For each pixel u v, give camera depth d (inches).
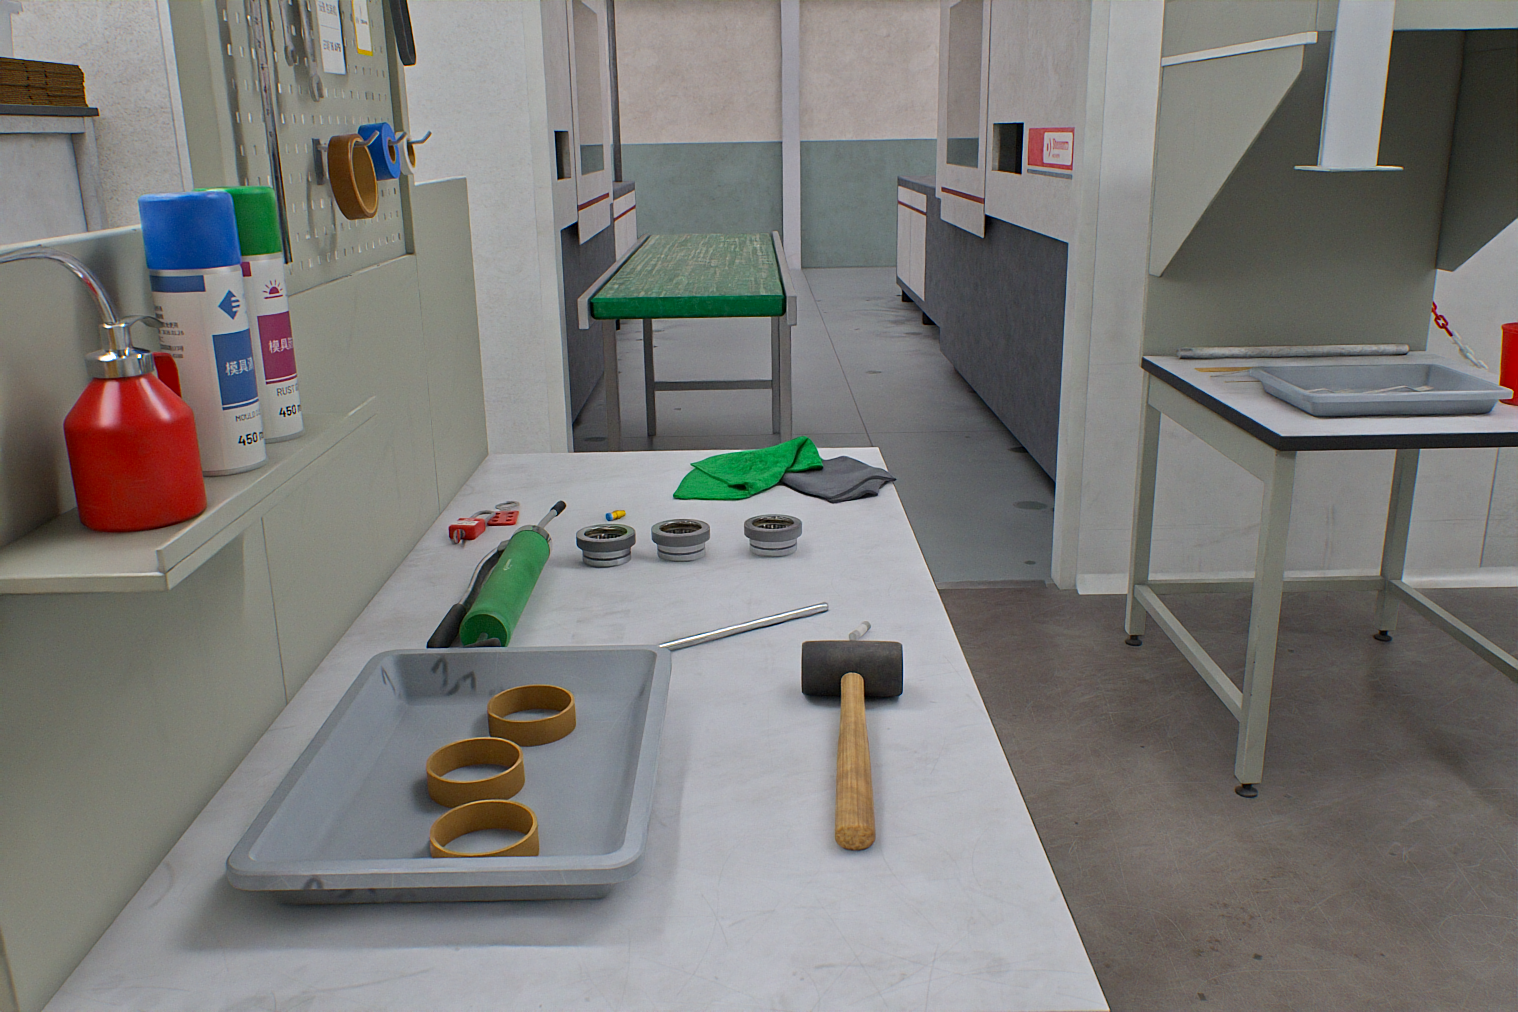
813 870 37.82
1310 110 114.59
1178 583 126.07
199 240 35.28
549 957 34.03
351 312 58.36
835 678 48.26
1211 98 101.85
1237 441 98.39
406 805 41.51
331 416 44.81
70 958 33.70
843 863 38.15
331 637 54.81
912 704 48.61
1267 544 92.71
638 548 67.43
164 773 39.21
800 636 55.33
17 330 31.79
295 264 51.94
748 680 50.98
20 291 31.95
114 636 36.31
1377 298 119.54
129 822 36.98
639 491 78.16
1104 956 80.12
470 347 82.89
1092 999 32.02
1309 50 113.11
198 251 35.33
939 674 51.23
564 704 47.78
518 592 56.54
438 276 74.74
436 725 47.12
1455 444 89.61
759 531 65.23
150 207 34.94
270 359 40.37
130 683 37.19
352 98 59.89
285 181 50.99
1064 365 139.38
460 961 33.92
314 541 52.91
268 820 37.34
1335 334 120.49
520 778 42.29
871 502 75.02
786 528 65.48
